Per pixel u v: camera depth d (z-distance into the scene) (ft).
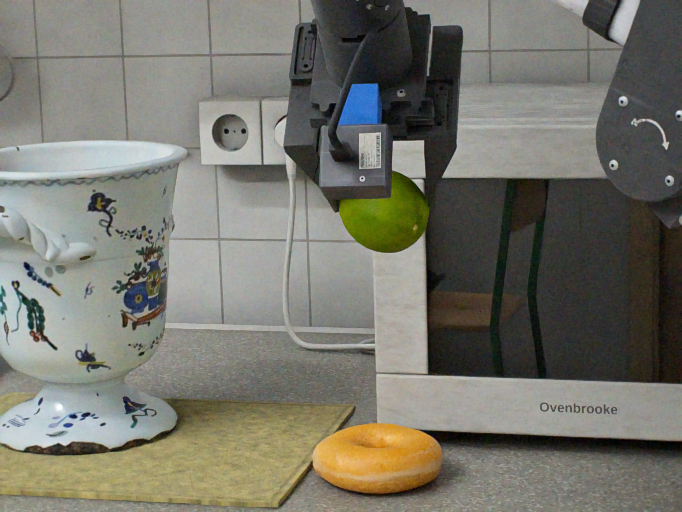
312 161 3.570
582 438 4.512
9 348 4.481
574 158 4.215
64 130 5.932
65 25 5.854
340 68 3.434
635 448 4.410
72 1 5.831
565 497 4.044
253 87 5.729
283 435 4.579
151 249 4.467
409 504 4.030
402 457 4.085
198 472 4.276
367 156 3.290
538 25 5.450
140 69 5.817
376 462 4.068
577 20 5.416
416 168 4.321
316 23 3.400
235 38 5.711
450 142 3.475
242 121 5.663
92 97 5.882
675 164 2.710
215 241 5.872
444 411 4.430
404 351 4.425
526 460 4.338
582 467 4.267
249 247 5.846
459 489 4.127
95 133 5.905
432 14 5.528
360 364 5.372
